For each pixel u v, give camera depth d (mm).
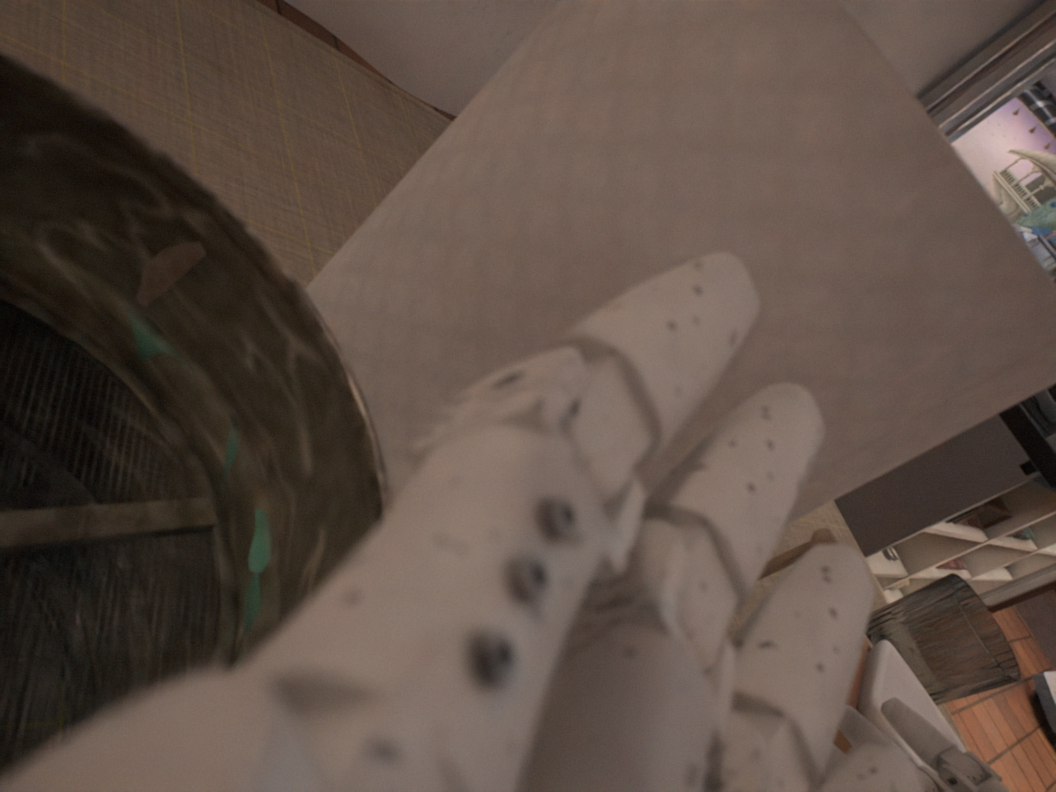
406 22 539
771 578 560
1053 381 136
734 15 111
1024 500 2040
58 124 130
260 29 472
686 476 79
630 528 59
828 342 119
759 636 83
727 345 78
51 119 130
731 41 111
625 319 69
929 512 1533
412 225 155
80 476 183
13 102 126
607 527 54
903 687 509
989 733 3203
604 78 125
